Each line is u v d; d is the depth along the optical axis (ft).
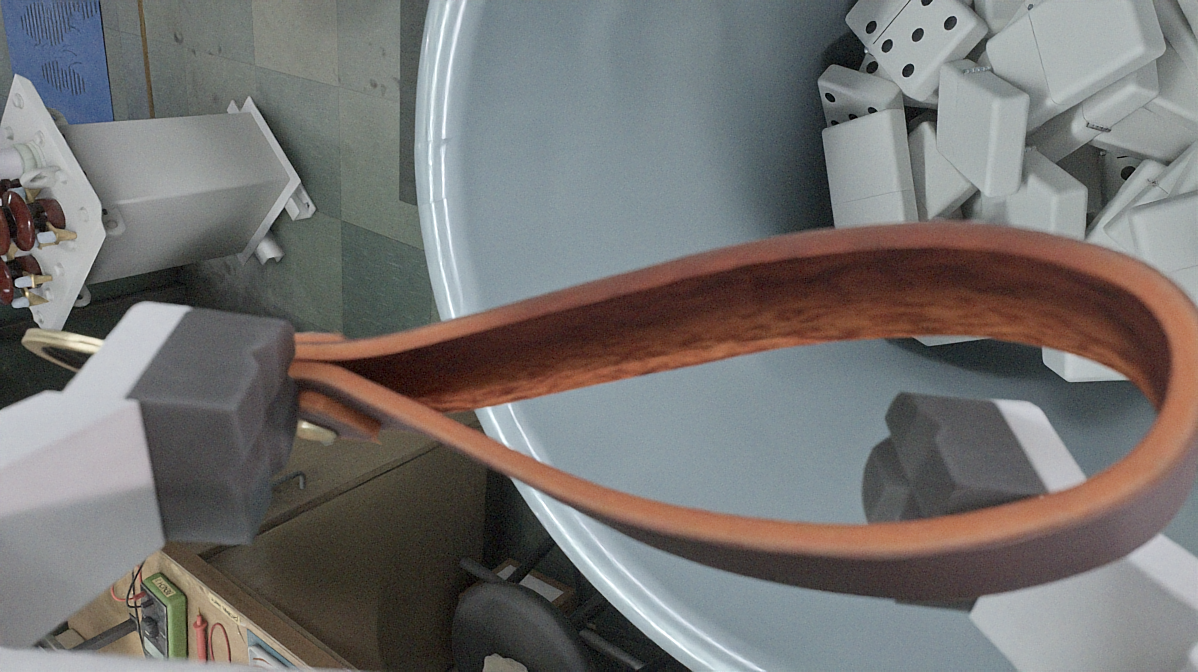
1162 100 1.058
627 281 0.270
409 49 5.917
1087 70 0.994
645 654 6.141
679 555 0.274
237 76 7.138
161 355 0.271
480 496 6.296
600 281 0.274
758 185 1.342
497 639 4.537
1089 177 1.217
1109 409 1.179
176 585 4.374
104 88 8.383
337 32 6.307
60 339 0.375
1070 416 1.200
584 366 0.315
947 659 0.812
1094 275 0.207
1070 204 1.037
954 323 0.266
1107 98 1.049
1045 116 1.072
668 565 0.923
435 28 0.850
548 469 0.255
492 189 0.948
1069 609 0.275
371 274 6.809
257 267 7.704
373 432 0.353
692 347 0.300
